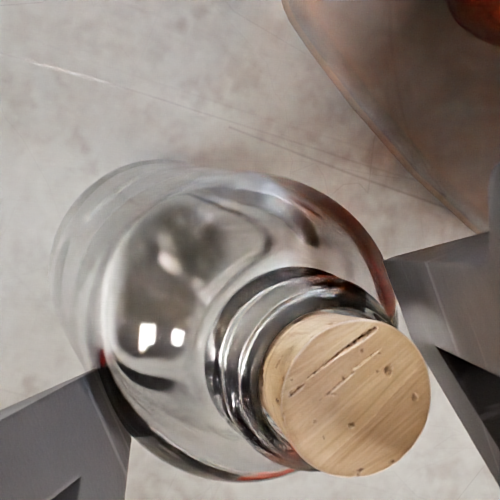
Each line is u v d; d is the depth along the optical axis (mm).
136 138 194
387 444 102
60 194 191
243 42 197
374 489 215
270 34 198
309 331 101
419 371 102
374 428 102
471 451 220
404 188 209
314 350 99
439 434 217
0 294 190
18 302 191
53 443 112
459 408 113
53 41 188
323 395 100
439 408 217
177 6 193
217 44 196
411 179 209
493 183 63
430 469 218
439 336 107
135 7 191
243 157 200
